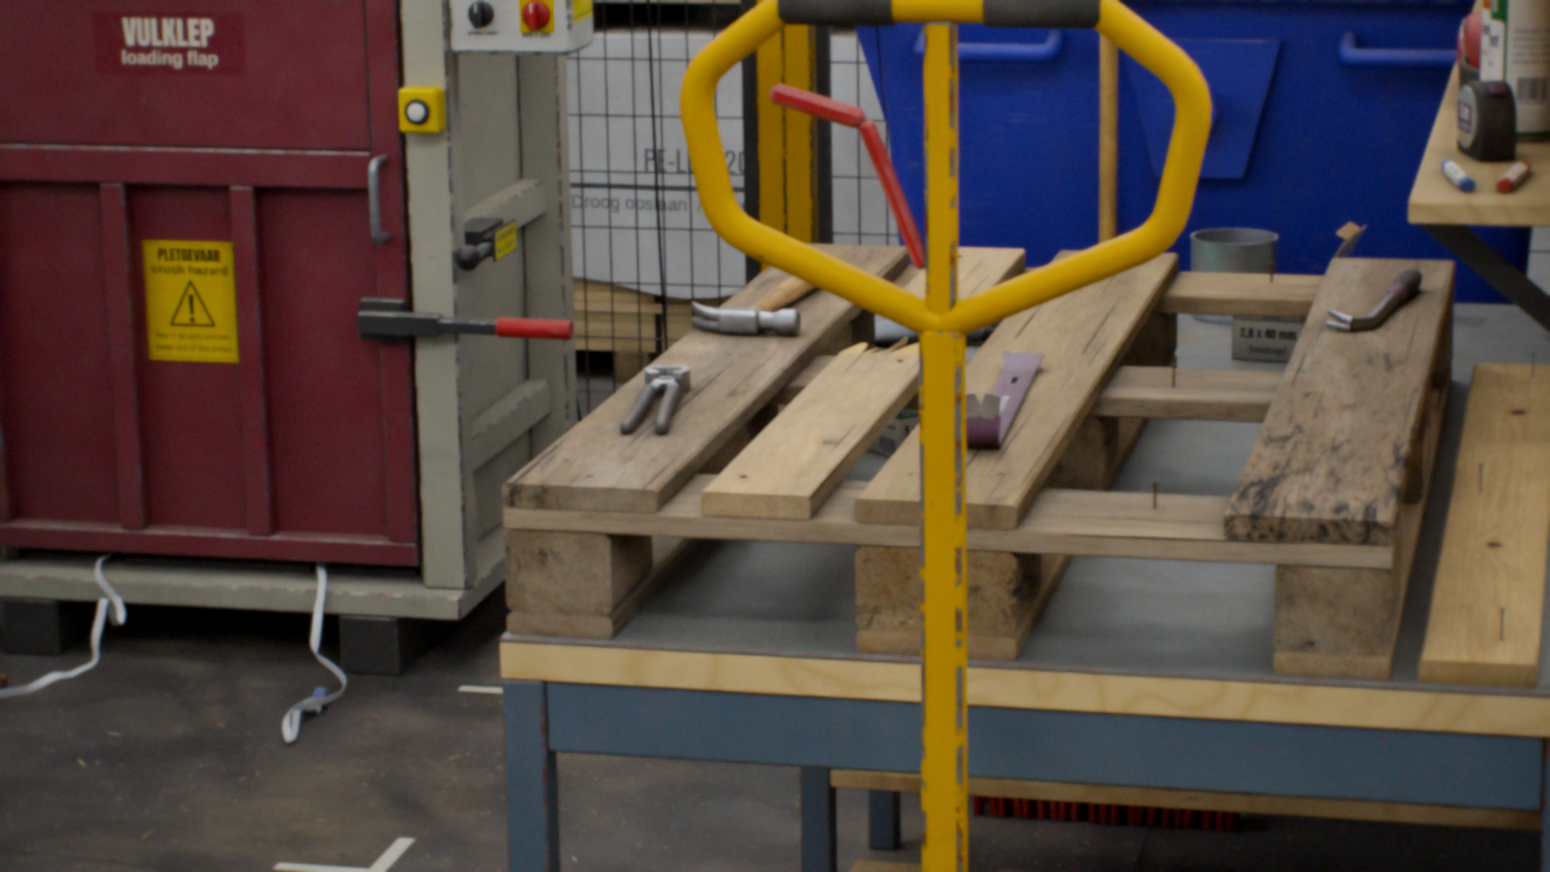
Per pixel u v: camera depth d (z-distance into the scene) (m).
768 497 3.151
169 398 5.852
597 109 7.747
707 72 2.738
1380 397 3.482
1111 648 3.169
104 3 5.679
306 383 5.790
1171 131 4.845
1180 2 4.814
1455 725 3.046
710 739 3.213
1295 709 3.076
